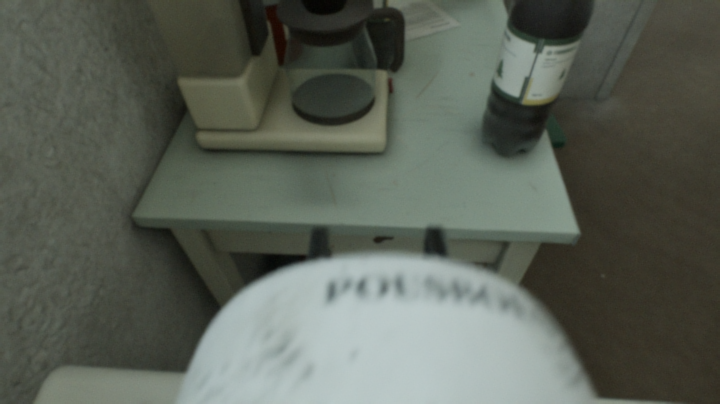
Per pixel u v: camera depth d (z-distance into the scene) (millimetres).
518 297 75
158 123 614
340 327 62
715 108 1770
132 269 562
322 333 62
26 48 388
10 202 376
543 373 61
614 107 1794
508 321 67
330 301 66
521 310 71
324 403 52
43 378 420
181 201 549
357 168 578
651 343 1143
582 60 1705
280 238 605
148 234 598
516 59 473
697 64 1980
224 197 551
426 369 56
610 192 1491
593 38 1630
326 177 569
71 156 447
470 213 522
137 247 572
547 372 61
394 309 64
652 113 1761
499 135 554
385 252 615
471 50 762
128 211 549
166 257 649
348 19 485
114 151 517
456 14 851
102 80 491
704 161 1574
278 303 70
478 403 52
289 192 553
